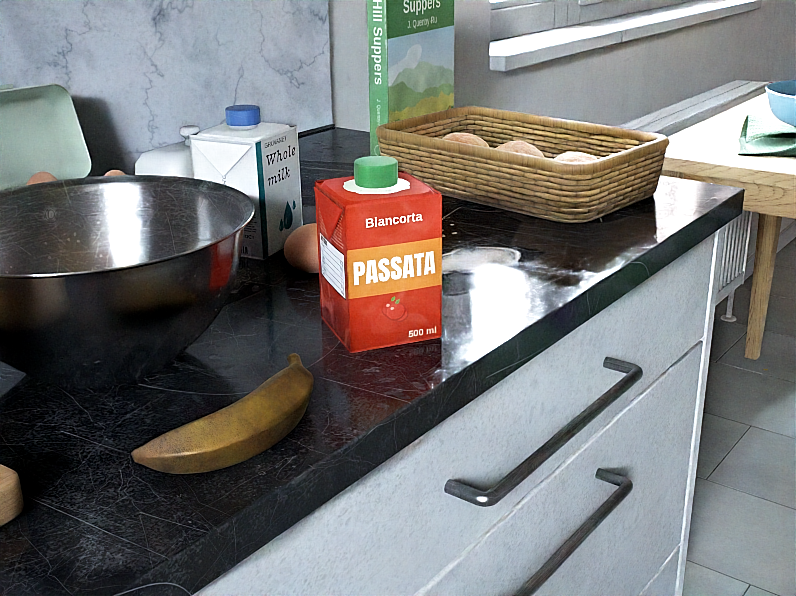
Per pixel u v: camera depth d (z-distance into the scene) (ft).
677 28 7.536
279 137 2.813
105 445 1.847
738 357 8.930
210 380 2.099
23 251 2.324
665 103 7.951
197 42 3.861
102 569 1.494
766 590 5.877
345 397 2.015
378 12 3.712
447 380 2.087
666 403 3.491
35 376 2.016
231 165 2.756
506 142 3.841
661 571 3.888
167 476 1.741
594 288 2.602
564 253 2.844
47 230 2.362
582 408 2.880
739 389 8.334
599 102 6.970
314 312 2.451
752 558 6.162
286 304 2.504
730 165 5.904
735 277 9.177
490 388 2.388
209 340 2.298
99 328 1.849
